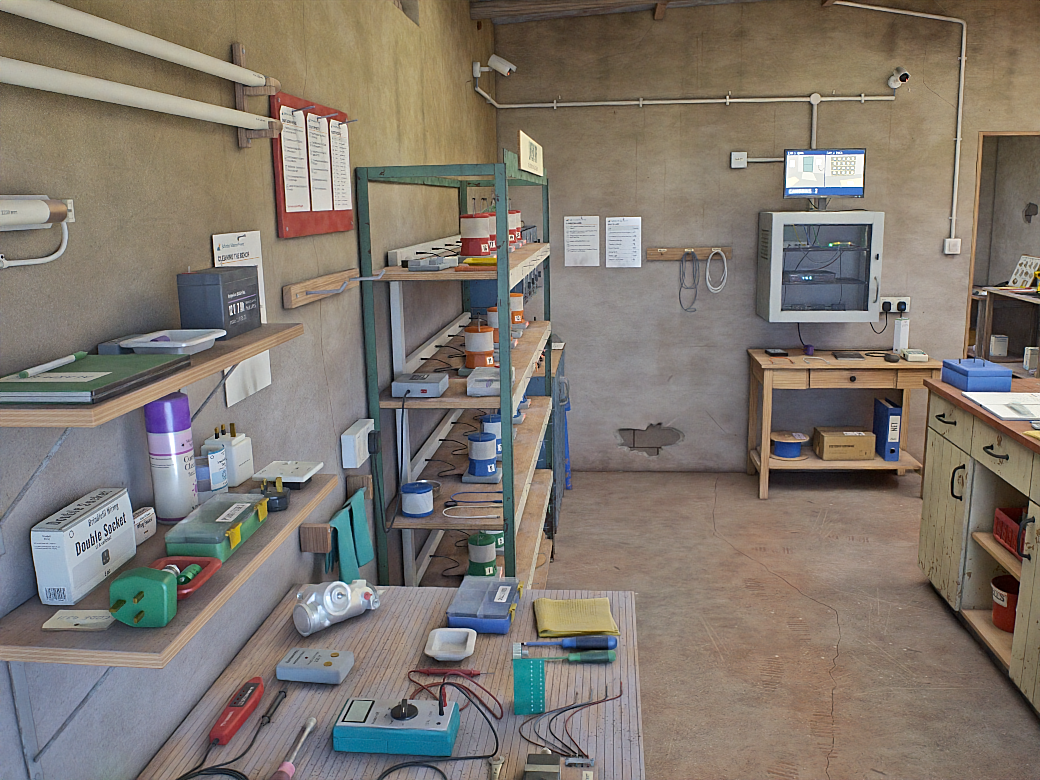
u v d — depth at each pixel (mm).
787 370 4973
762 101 5162
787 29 5083
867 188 5223
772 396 5532
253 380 1680
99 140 1164
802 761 2717
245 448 1445
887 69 5074
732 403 5566
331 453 2176
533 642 1618
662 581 4054
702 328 5488
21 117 1002
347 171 2243
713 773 2674
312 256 2032
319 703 1440
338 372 2233
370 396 2482
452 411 3704
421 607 1784
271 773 1259
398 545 2867
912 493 5159
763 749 2784
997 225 8971
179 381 1015
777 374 4982
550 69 5251
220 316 1251
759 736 2854
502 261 2370
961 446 3441
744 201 5307
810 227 5293
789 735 2854
